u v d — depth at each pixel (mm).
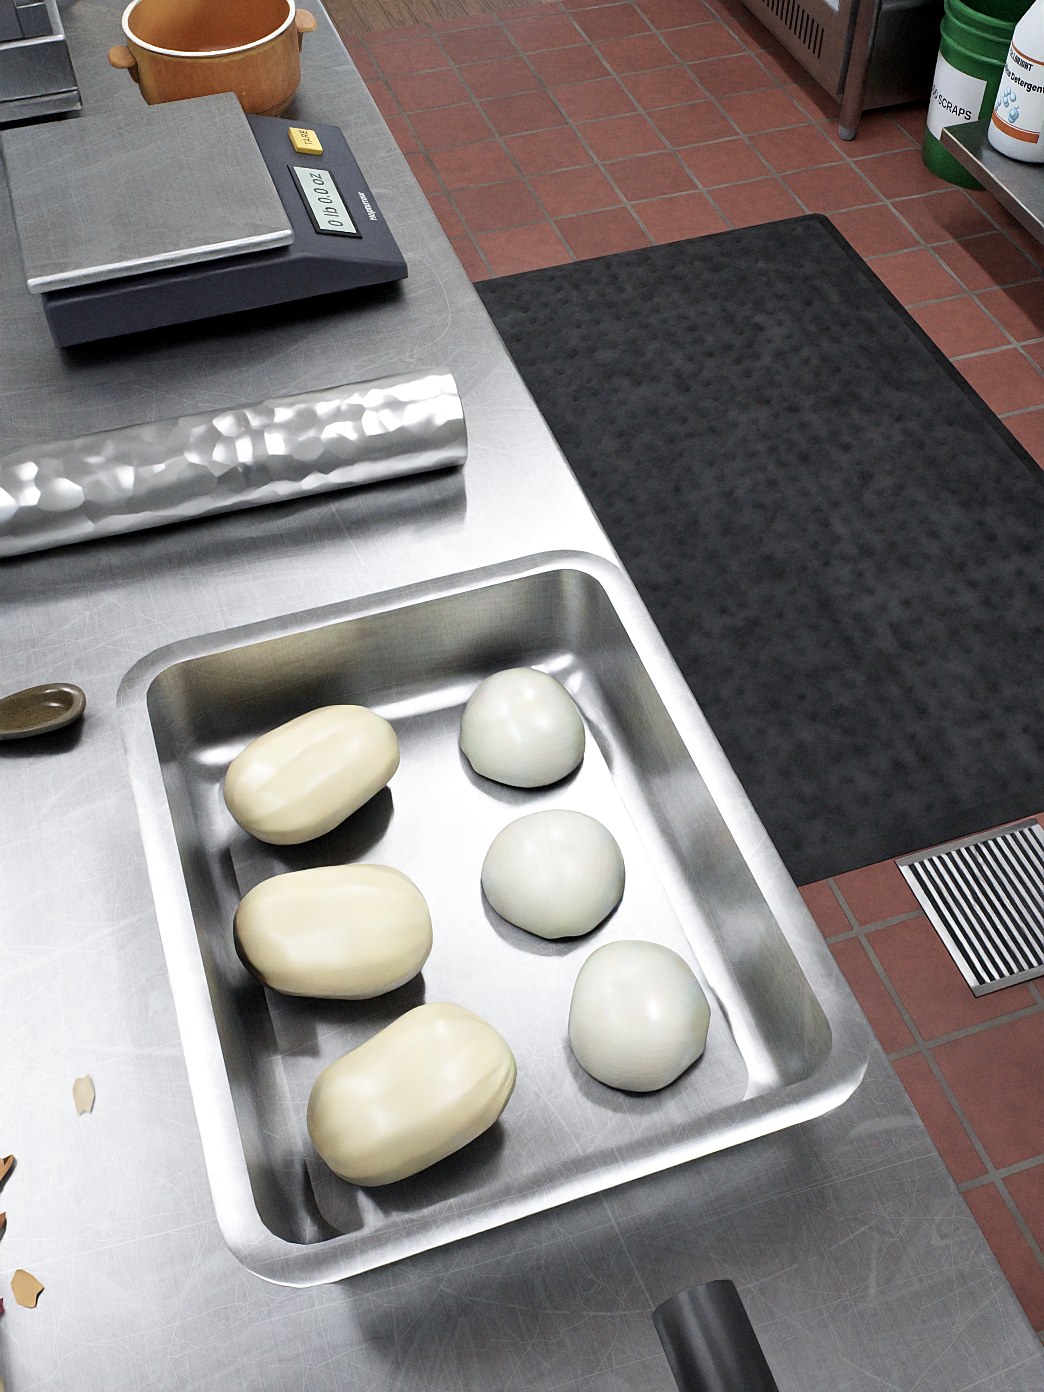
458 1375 543
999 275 2556
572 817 665
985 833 1786
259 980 625
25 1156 599
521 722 702
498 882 659
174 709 701
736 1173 592
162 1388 541
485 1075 571
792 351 2402
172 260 916
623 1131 603
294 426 811
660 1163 529
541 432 894
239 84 1090
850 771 1841
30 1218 582
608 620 720
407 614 714
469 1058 572
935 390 2333
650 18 3195
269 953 614
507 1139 601
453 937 663
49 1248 575
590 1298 560
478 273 2573
